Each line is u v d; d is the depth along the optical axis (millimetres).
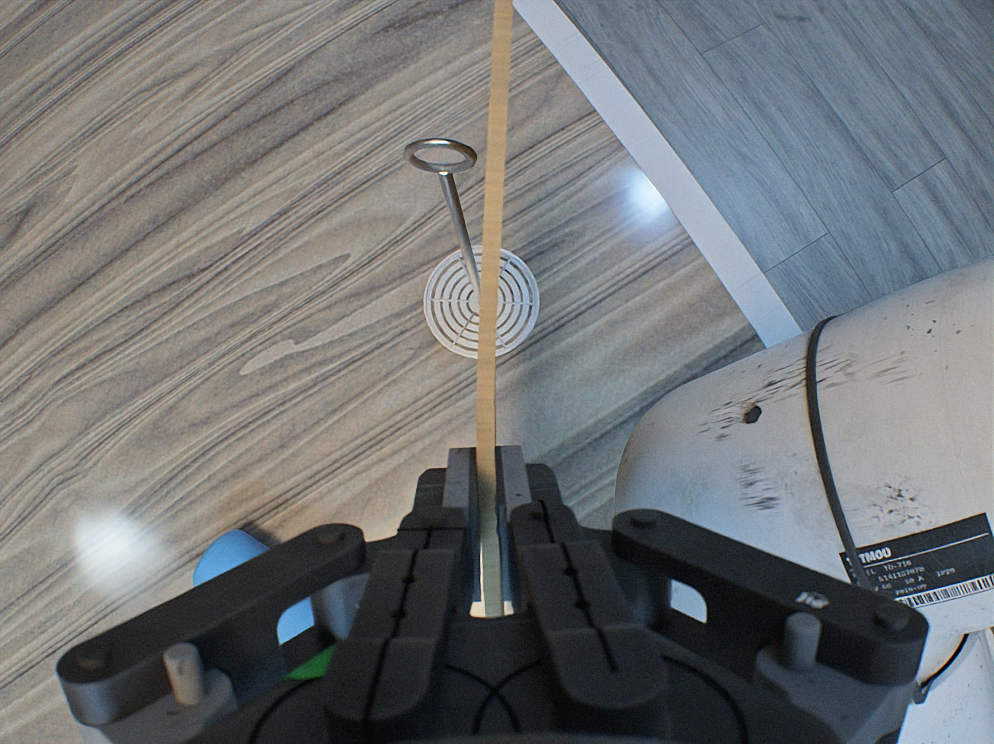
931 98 1369
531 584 100
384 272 506
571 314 498
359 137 520
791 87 1378
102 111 532
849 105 1370
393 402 494
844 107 1370
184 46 537
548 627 90
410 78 525
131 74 536
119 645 92
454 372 496
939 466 181
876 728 87
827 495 204
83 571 485
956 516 178
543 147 514
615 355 494
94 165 526
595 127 515
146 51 538
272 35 534
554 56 527
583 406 490
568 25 530
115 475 494
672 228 504
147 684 90
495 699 85
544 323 498
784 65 1385
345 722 70
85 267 515
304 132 522
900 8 1399
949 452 179
